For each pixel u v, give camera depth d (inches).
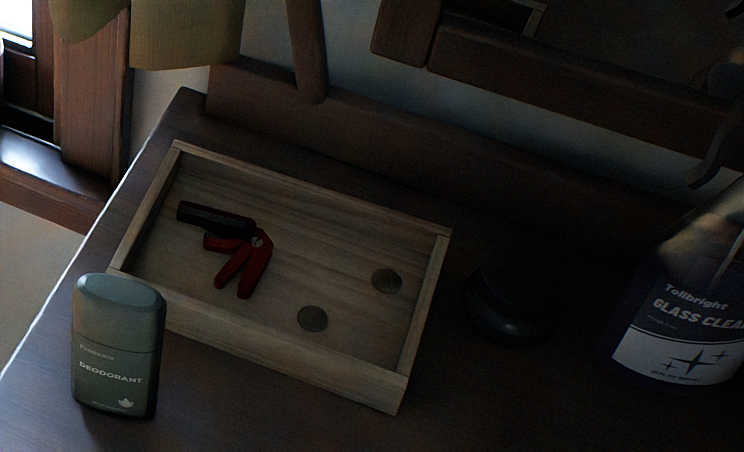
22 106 51.21
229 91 40.23
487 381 34.10
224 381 34.37
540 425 33.12
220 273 35.95
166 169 37.92
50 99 49.96
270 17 39.74
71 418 33.72
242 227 36.97
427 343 35.01
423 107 38.99
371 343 34.58
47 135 50.23
